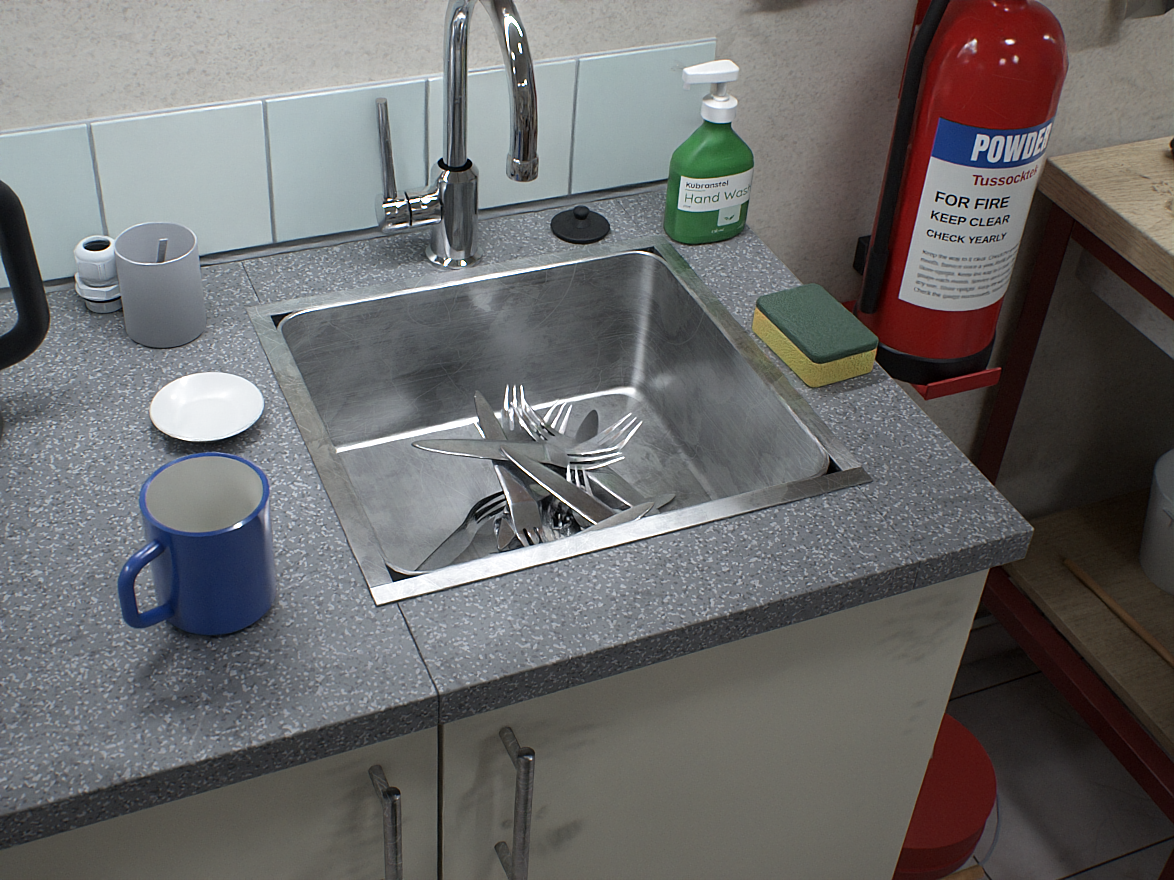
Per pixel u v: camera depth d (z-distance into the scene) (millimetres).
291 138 1287
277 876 1037
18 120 1192
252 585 962
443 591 1022
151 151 1243
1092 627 1882
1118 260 1611
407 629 993
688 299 1325
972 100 1376
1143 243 1537
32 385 1170
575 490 1288
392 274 1320
